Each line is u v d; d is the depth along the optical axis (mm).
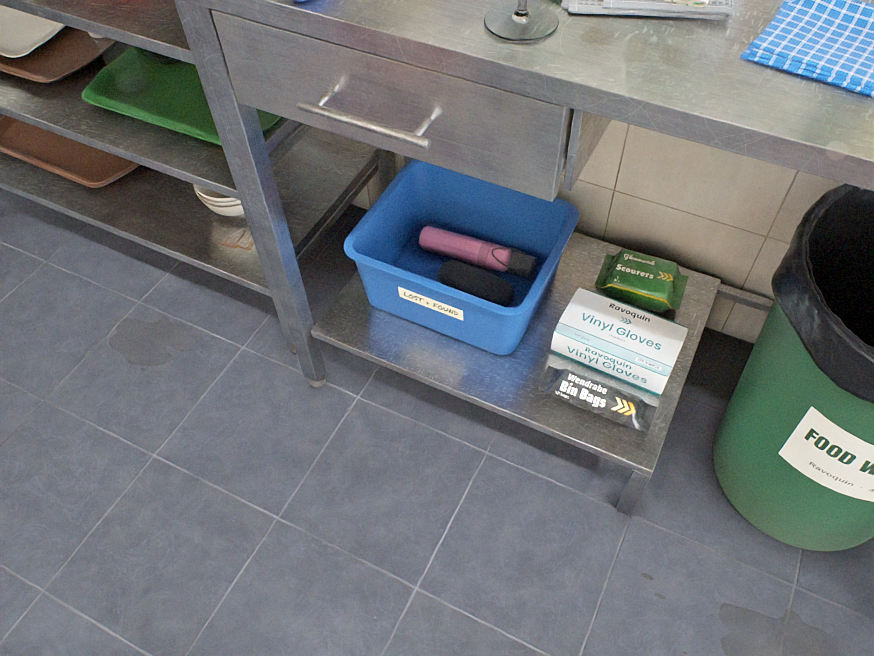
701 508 1349
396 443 1441
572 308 1316
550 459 1415
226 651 1210
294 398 1510
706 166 1304
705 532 1320
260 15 802
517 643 1210
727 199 1335
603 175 1424
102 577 1289
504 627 1226
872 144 620
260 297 1679
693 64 696
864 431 966
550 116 729
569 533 1324
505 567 1288
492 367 1319
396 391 1516
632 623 1226
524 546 1310
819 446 1048
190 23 965
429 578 1278
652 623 1226
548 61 704
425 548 1311
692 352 1332
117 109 1353
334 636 1221
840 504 1123
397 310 1372
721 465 1348
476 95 752
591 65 698
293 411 1490
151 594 1269
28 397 1522
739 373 1529
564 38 728
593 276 1449
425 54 738
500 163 807
